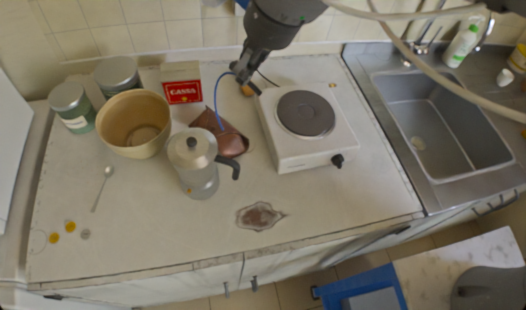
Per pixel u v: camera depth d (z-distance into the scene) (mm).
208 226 555
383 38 905
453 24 907
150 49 747
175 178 607
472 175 695
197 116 714
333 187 635
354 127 747
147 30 696
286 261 714
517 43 1081
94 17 627
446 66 968
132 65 615
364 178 658
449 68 964
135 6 633
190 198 585
